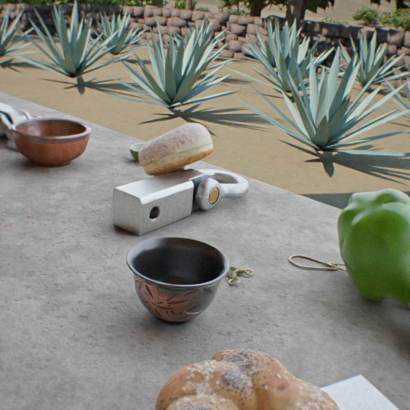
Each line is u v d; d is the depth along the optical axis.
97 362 0.312
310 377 0.320
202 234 0.499
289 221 0.552
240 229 0.519
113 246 0.456
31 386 0.287
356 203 0.392
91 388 0.291
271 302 0.398
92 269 0.415
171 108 5.365
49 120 0.675
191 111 5.327
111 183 0.602
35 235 0.460
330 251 0.493
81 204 0.536
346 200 3.287
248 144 4.325
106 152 0.713
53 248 0.441
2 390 0.281
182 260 0.384
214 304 0.387
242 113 5.507
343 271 0.458
